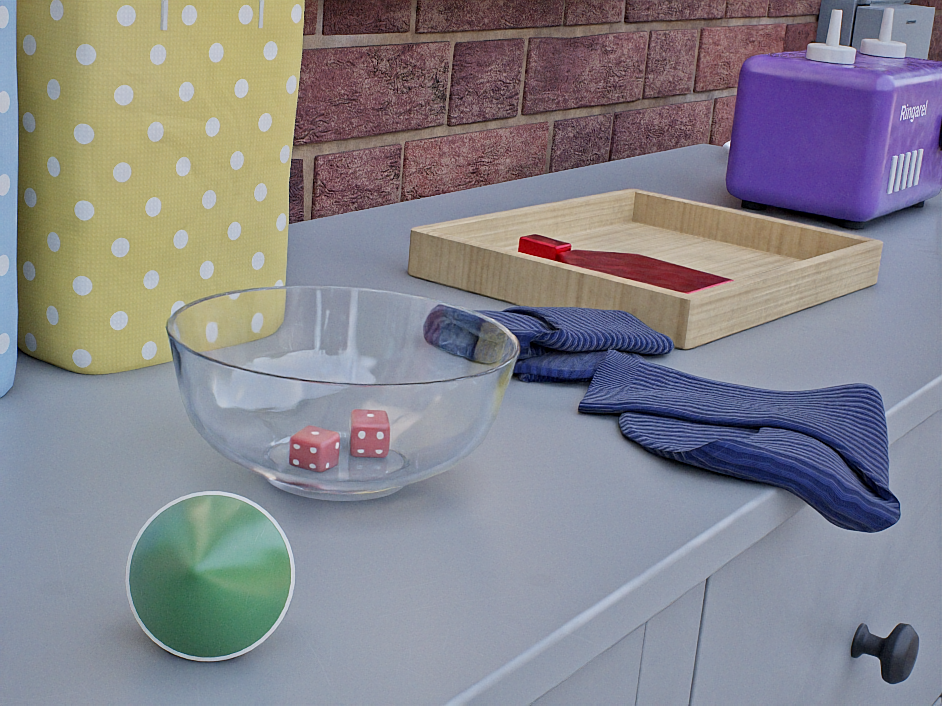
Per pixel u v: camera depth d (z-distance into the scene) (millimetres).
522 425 722
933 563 990
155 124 723
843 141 1222
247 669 481
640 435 707
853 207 1229
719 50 1648
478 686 484
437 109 1237
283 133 791
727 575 679
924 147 1298
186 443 663
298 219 1124
